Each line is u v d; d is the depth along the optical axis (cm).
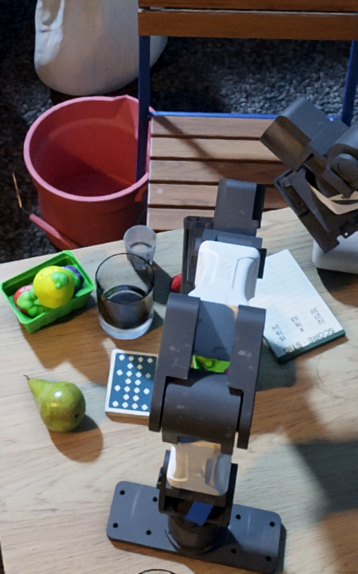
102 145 247.6
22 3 299.7
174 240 153.3
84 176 255.1
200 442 97.4
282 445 131.6
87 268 150.5
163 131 205.2
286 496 127.2
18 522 126.0
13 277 144.0
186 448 99.1
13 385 138.3
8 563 122.8
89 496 127.9
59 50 255.1
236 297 99.1
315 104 269.6
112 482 129.0
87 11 252.0
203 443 97.4
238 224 122.1
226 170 198.0
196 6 192.2
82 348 141.7
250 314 94.8
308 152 107.8
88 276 143.8
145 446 132.0
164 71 279.4
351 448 131.0
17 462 131.1
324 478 128.5
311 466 129.6
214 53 283.5
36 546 124.0
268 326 142.2
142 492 126.9
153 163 199.7
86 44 254.1
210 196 193.9
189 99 272.2
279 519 124.2
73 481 129.2
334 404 135.1
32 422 134.7
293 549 122.9
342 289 146.8
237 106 270.0
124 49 257.2
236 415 92.3
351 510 125.8
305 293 145.6
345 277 148.1
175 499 119.4
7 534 125.1
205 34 195.8
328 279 147.9
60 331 143.6
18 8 298.3
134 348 141.5
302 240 152.6
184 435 94.2
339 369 138.4
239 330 94.3
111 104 238.7
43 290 137.2
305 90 273.1
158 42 263.3
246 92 273.3
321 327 141.8
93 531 125.0
